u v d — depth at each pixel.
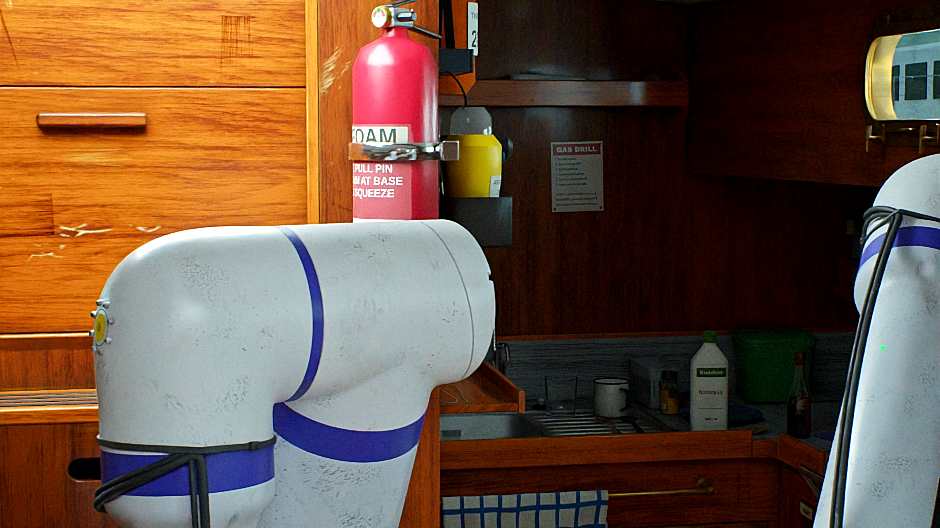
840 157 3.008
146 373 0.942
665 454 3.235
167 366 0.940
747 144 3.422
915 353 1.247
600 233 3.739
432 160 1.931
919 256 1.309
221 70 1.985
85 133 1.961
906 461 1.173
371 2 2.000
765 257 3.821
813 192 3.829
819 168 3.094
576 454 3.199
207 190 1.995
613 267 3.752
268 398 0.986
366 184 1.917
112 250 1.980
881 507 1.141
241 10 1.983
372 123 1.906
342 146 2.010
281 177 2.011
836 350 3.875
